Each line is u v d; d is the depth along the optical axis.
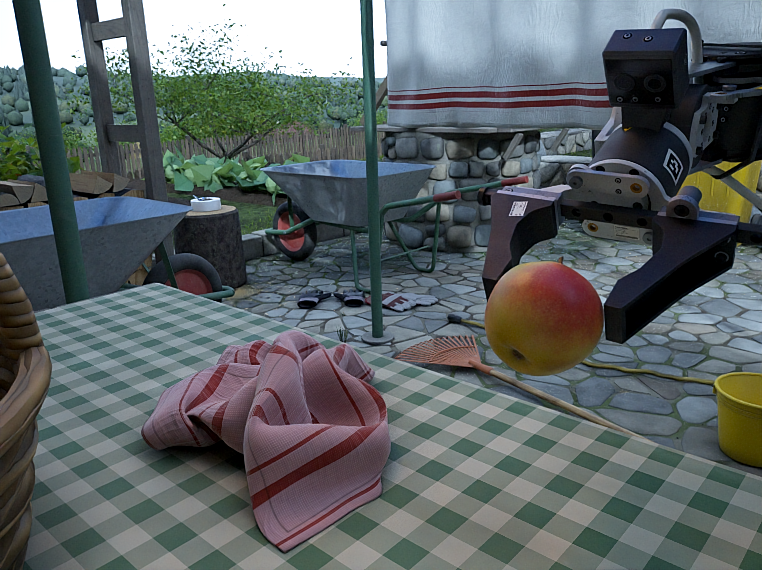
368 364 0.577
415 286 3.434
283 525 0.359
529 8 1.645
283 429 0.380
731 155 0.473
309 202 3.490
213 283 2.763
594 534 0.348
